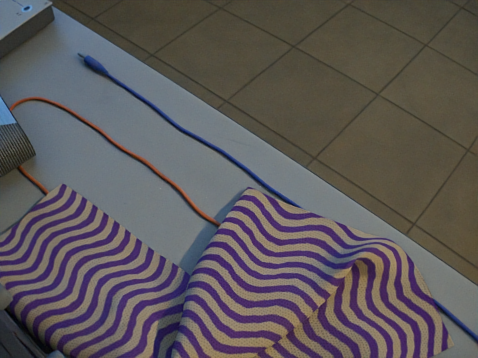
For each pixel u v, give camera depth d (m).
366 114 1.629
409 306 0.458
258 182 0.539
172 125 0.583
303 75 1.727
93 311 0.442
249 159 0.556
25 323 0.433
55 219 0.512
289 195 0.530
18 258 0.473
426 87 1.696
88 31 0.681
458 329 0.445
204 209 0.522
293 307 0.445
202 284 0.454
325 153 1.546
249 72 1.737
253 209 0.514
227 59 1.774
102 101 0.606
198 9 1.935
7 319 0.380
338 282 0.454
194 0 1.968
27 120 0.594
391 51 1.795
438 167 1.512
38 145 0.572
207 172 0.547
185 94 0.609
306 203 0.524
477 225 1.398
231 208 0.523
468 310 0.455
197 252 0.496
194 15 1.915
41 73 0.638
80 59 0.649
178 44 1.824
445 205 1.438
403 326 0.447
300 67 1.748
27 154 0.538
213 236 0.492
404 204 1.443
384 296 0.465
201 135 0.575
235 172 0.547
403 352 0.430
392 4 1.953
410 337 0.441
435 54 1.790
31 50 0.665
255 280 0.461
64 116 0.595
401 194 1.462
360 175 1.501
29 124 0.590
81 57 0.651
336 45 1.811
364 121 1.613
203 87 1.705
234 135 0.574
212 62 1.767
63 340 0.420
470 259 1.340
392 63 1.760
